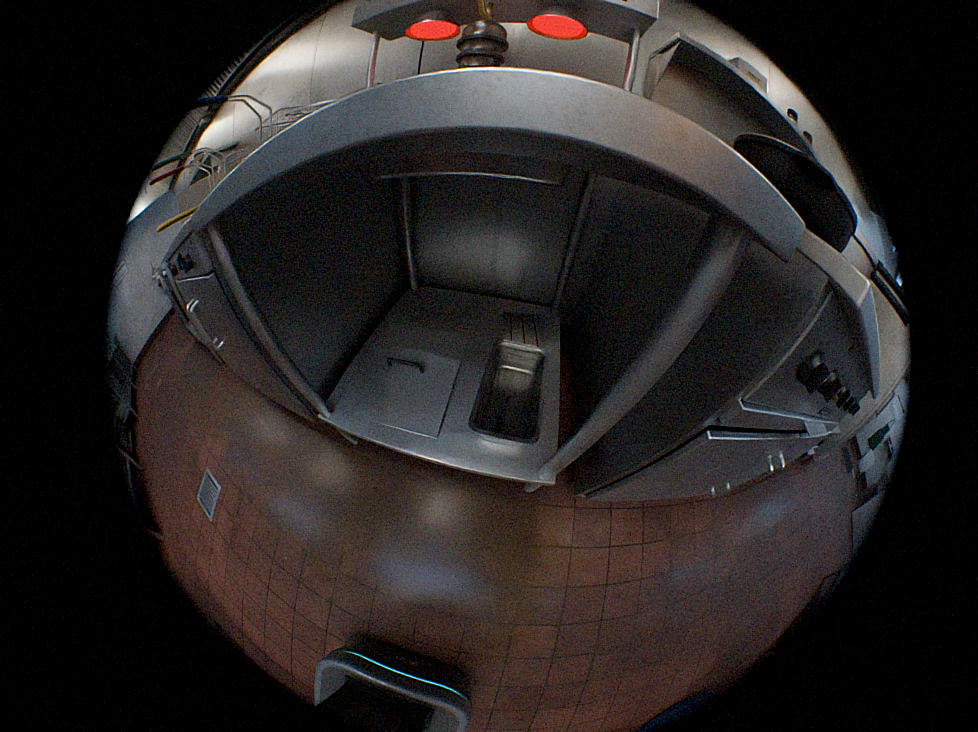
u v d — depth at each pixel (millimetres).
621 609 404
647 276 433
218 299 201
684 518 633
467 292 1086
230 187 66
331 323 613
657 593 424
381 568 459
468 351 814
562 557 566
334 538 480
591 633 347
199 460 350
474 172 387
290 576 298
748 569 347
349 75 272
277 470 560
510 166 368
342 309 655
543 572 528
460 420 634
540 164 355
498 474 543
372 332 875
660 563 514
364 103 56
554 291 1009
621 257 590
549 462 479
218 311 232
